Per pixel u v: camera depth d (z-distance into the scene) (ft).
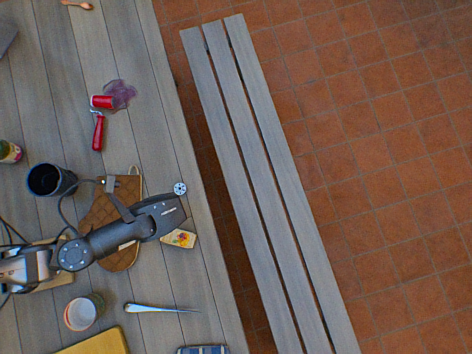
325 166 5.789
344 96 6.006
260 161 4.299
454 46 6.170
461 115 5.947
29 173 2.877
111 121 3.365
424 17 6.270
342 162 5.802
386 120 5.930
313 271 4.069
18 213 3.209
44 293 3.086
